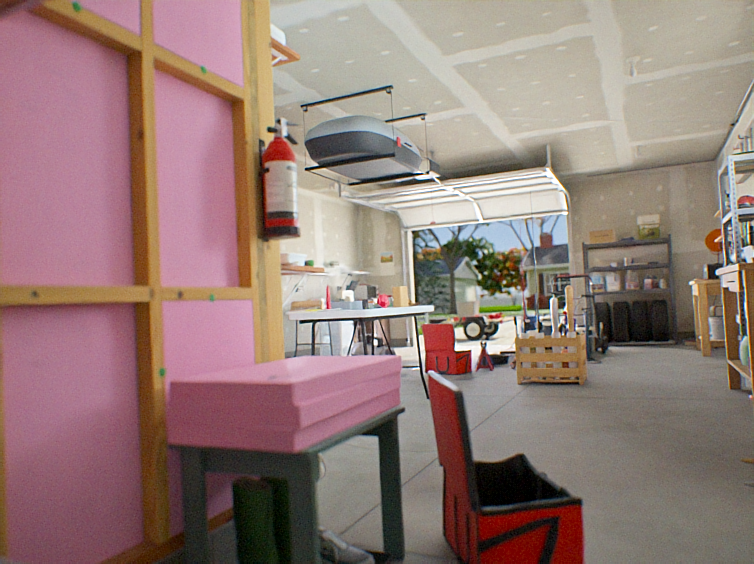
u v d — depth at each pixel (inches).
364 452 119.03
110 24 54.70
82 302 50.25
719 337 258.68
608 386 187.84
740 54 183.20
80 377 51.81
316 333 330.48
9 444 45.67
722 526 72.46
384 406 66.75
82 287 50.30
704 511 77.72
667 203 340.17
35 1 41.51
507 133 259.17
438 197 355.51
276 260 77.15
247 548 57.76
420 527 77.53
